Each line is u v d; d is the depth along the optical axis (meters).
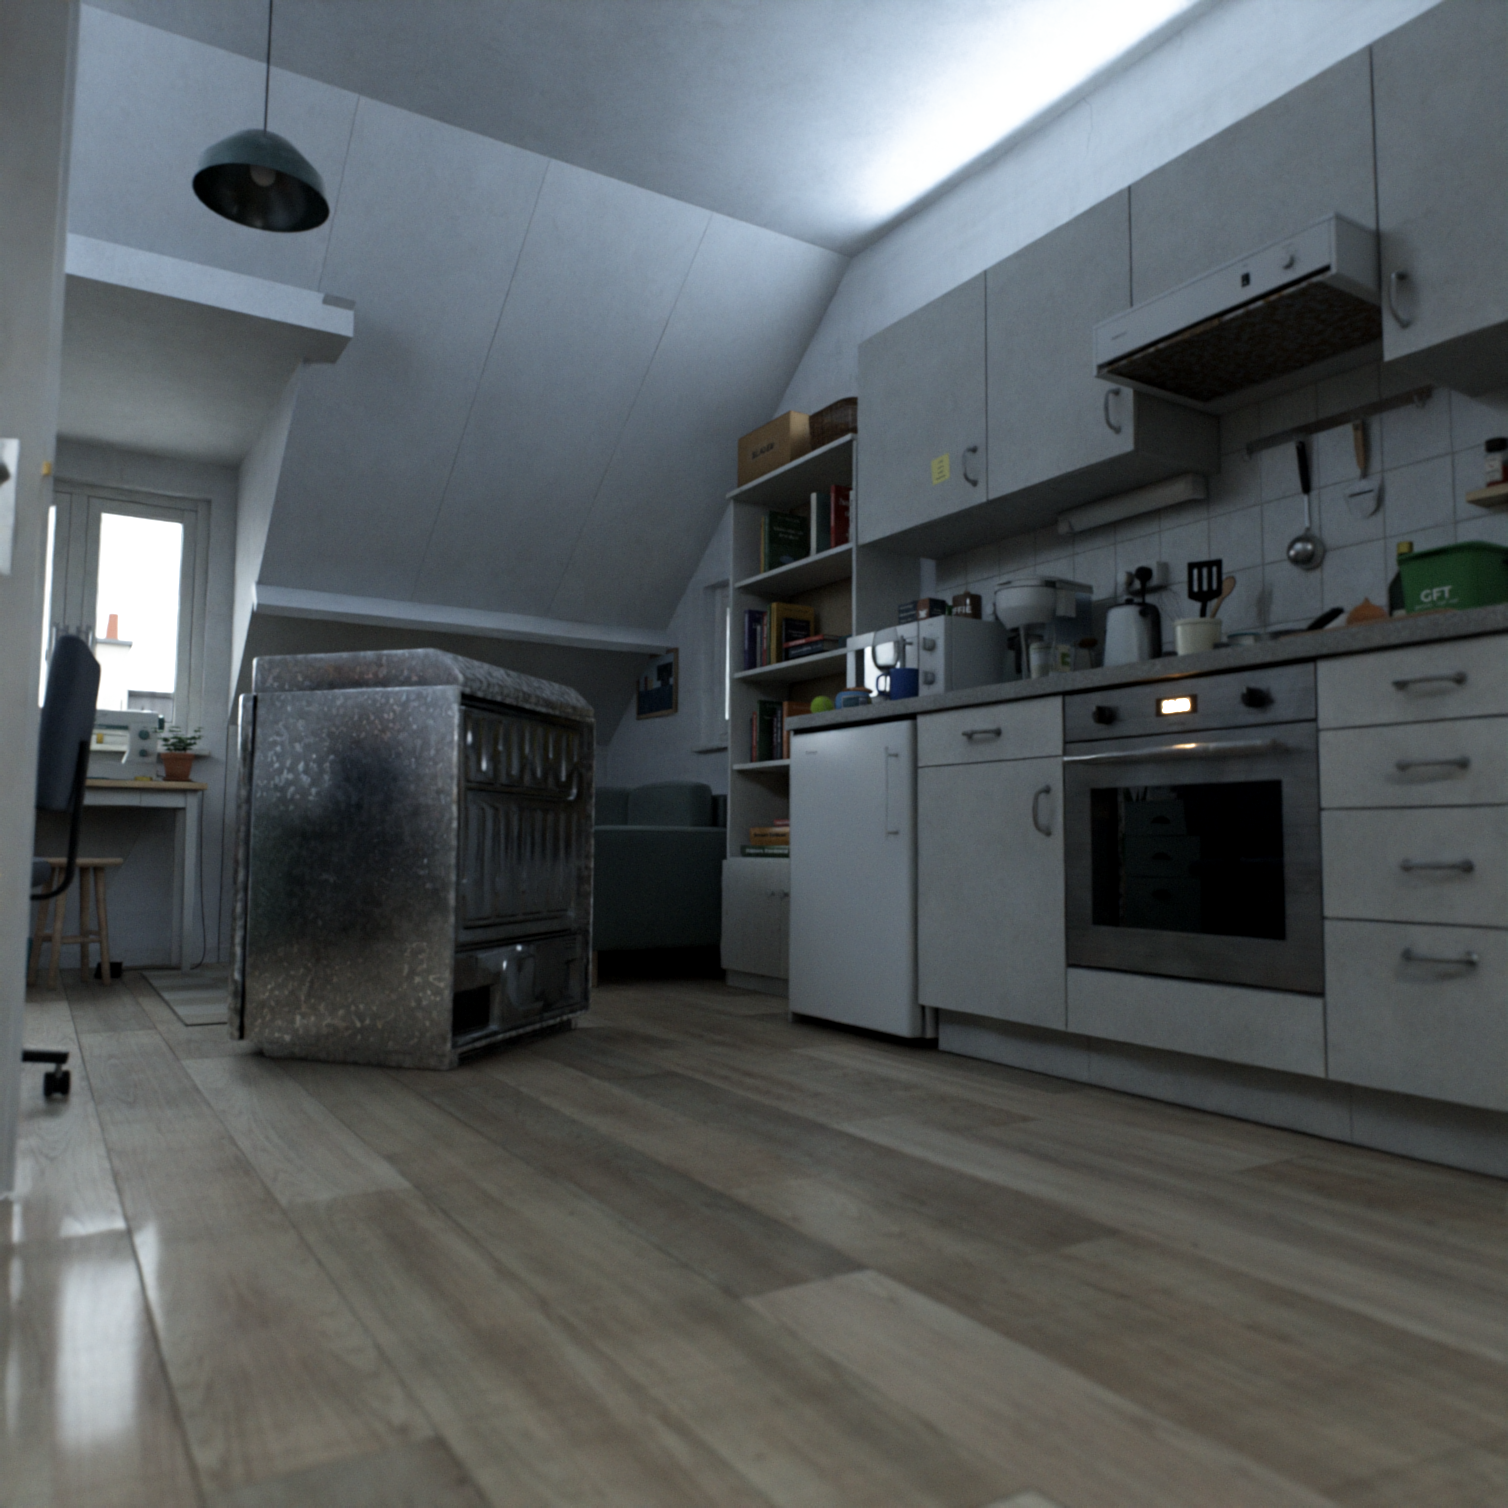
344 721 2.790
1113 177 3.304
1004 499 3.187
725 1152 1.985
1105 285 2.878
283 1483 0.946
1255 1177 1.861
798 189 3.912
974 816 2.824
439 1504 0.919
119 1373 1.138
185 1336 1.225
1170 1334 1.254
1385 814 1.970
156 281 3.507
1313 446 2.735
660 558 5.165
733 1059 2.852
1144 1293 1.369
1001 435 3.168
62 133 1.785
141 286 3.484
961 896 2.850
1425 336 2.200
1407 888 1.932
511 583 4.994
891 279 4.160
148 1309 1.295
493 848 2.858
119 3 3.058
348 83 3.380
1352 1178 1.859
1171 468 2.913
